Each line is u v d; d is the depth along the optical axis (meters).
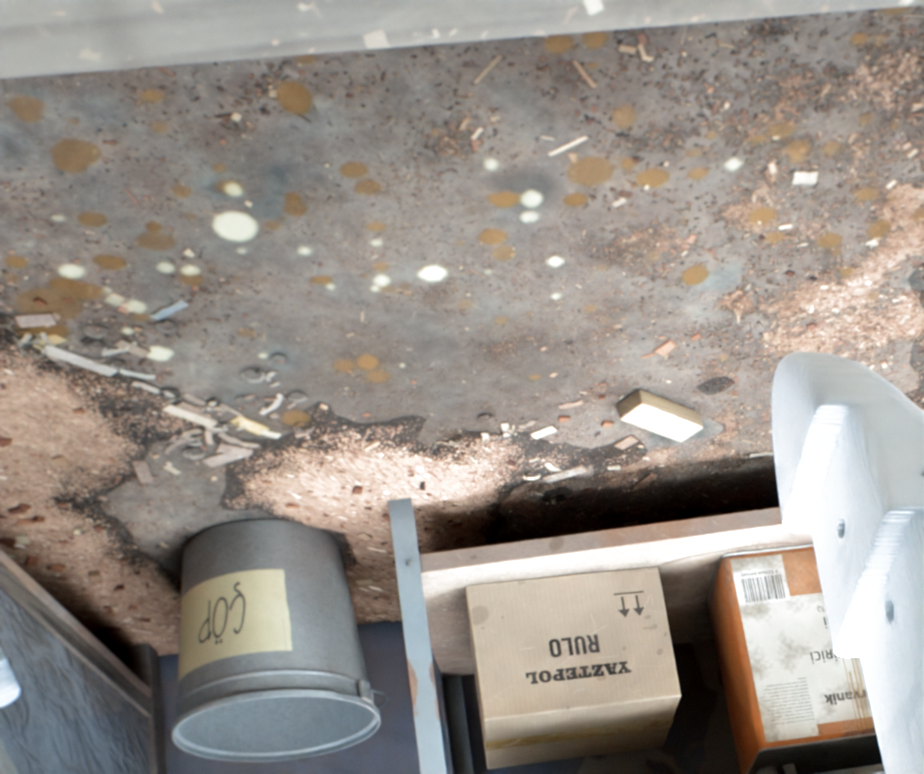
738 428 2.008
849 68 1.351
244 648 1.907
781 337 1.795
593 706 2.001
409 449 1.888
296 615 1.951
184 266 1.444
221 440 1.777
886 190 1.544
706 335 1.757
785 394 0.090
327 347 1.628
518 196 1.438
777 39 1.297
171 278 1.459
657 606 2.068
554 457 1.987
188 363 1.607
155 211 1.359
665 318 1.703
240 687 1.885
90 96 1.209
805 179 1.498
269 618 1.931
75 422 1.666
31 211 1.327
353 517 2.008
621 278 1.608
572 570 2.047
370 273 1.513
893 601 0.081
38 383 1.580
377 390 1.735
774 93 1.365
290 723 2.159
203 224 1.389
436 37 0.167
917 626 0.077
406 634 1.921
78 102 1.213
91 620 2.171
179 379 1.633
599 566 2.051
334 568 2.053
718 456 2.080
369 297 1.553
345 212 1.412
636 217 1.507
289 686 1.899
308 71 1.228
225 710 2.109
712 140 1.413
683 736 2.424
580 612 2.043
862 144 1.462
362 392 1.733
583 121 1.352
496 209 1.451
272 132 1.289
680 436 1.944
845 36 1.310
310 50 0.165
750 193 1.505
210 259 1.442
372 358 1.666
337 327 1.595
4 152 1.251
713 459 2.086
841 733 2.031
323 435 1.812
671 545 2.028
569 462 2.009
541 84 1.295
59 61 0.160
